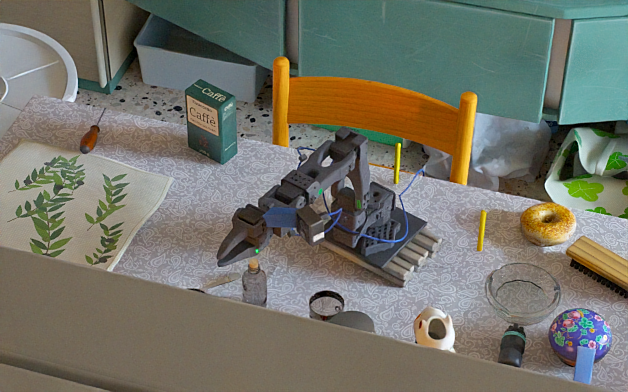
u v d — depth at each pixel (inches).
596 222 101.45
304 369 7.38
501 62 131.03
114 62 158.89
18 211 101.36
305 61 136.99
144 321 7.61
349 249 97.33
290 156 106.23
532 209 100.37
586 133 146.48
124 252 98.98
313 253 99.07
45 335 7.53
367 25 132.35
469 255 99.06
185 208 102.21
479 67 132.04
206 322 7.61
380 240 95.77
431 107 108.33
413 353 7.46
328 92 110.22
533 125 147.88
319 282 97.09
